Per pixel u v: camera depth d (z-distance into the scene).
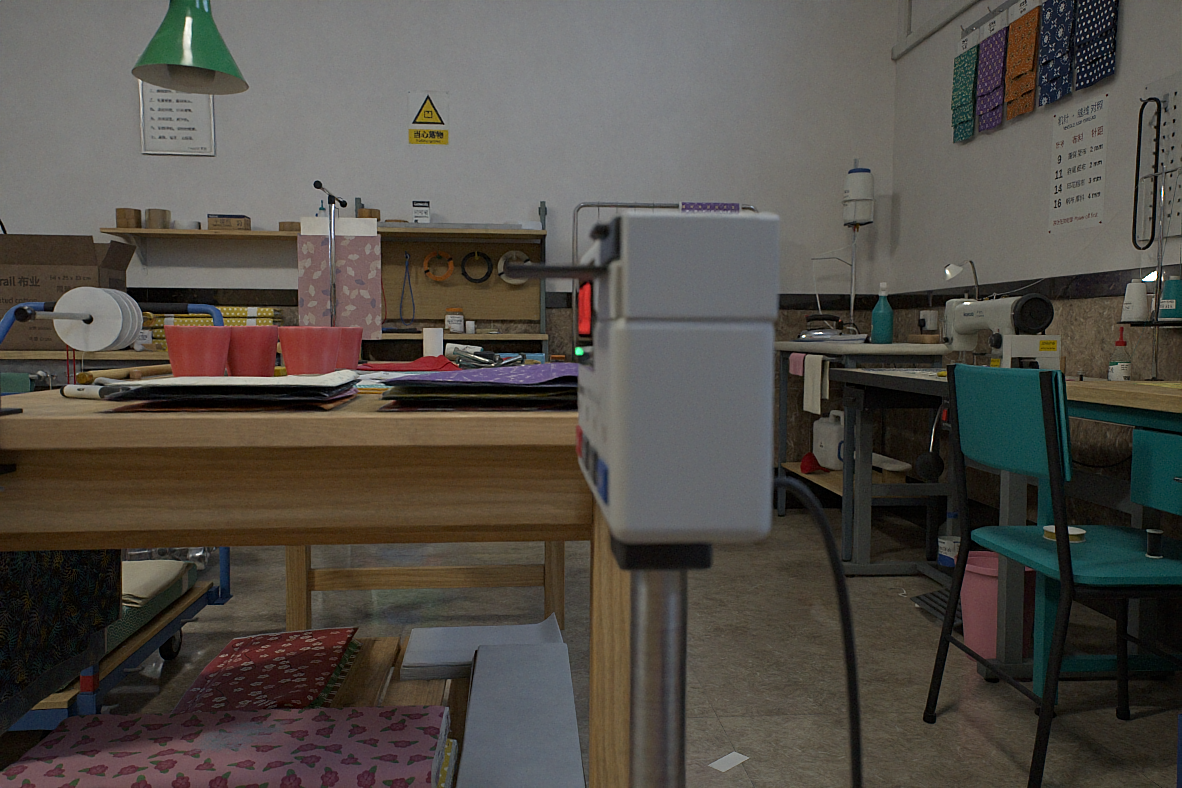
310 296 2.620
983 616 2.480
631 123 4.509
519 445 0.993
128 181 4.333
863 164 4.617
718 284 0.464
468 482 1.039
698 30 4.508
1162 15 2.740
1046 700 1.713
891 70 4.599
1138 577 1.712
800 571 3.449
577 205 4.247
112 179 4.327
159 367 1.664
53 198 4.311
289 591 2.678
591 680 1.074
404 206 4.443
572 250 4.262
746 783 1.831
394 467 1.031
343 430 0.976
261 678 1.746
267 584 3.244
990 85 3.627
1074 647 2.500
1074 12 3.103
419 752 1.223
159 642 2.225
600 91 4.487
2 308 3.774
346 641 1.961
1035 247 3.372
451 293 4.439
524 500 1.046
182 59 1.059
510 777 1.309
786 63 4.554
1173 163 2.663
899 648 2.619
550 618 2.109
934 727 2.100
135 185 4.337
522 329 4.507
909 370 3.250
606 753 1.052
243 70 4.344
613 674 1.047
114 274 3.932
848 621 0.527
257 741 1.256
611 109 4.497
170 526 1.015
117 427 0.957
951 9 3.969
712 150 4.550
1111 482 2.514
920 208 4.313
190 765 1.190
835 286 4.644
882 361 3.558
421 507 1.036
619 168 4.518
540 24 4.444
